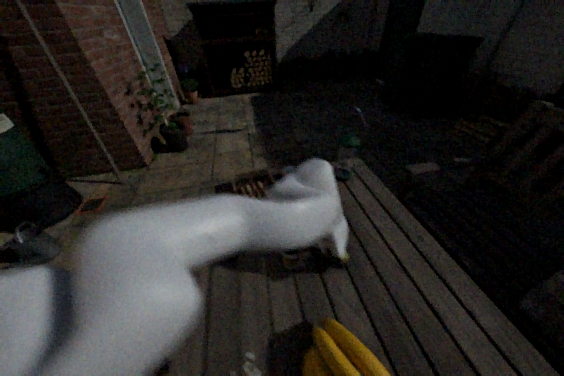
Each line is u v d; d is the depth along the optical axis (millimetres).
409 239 635
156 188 2079
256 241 274
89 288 154
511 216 1570
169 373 422
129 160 2316
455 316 471
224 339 462
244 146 2645
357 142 752
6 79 1690
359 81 4665
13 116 1862
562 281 658
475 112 2711
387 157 2274
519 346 424
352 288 529
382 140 2567
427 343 436
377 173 2066
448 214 1062
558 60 1945
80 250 184
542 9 1993
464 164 1046
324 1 4039
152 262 172
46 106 1858
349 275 565
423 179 1956
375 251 606
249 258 612
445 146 2380
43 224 1722
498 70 2402
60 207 1783
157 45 3304
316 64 4733
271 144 2646
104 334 137
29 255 1417
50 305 195
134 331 145
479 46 2554
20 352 162
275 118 3295
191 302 175
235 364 427
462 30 2713
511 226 987
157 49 3240
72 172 2290
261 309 504
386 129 2787
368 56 4702
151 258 175
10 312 180
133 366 153
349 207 745
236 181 868
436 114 3067
